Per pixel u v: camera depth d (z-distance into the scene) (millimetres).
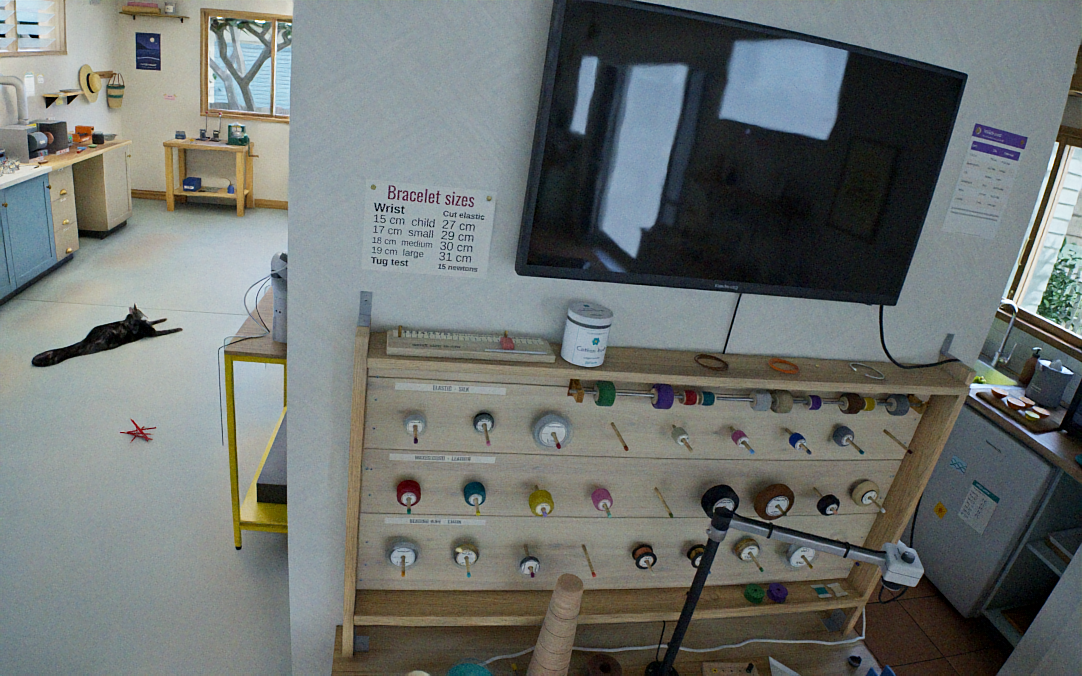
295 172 947
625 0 849
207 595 2201
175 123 7125
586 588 1319
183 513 2581
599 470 1200
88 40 5999
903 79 932
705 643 1364
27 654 1824
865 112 946
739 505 1280
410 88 920
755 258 1021
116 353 3785
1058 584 1837
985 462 2397
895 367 1187
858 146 967
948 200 1092
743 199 979
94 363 3634
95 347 3754
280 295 2150
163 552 2359
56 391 3292
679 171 950
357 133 936
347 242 998
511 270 1048
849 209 1007
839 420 1226
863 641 2310
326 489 1173
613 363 1051
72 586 2122
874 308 1161
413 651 1270
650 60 882
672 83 898
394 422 1108
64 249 4942
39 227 4532
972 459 2465
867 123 953
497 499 1199
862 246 1036
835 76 919
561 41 860
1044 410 2325
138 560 2298
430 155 960
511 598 1277
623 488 1224
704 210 979
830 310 1151
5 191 4021
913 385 1112
